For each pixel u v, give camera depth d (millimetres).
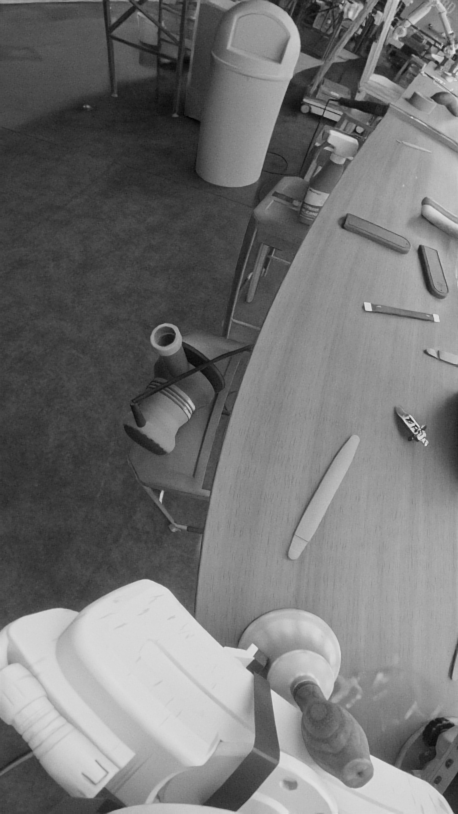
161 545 787
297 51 897
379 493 286
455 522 325
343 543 248
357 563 248
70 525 591
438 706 231
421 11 1497
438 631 265
